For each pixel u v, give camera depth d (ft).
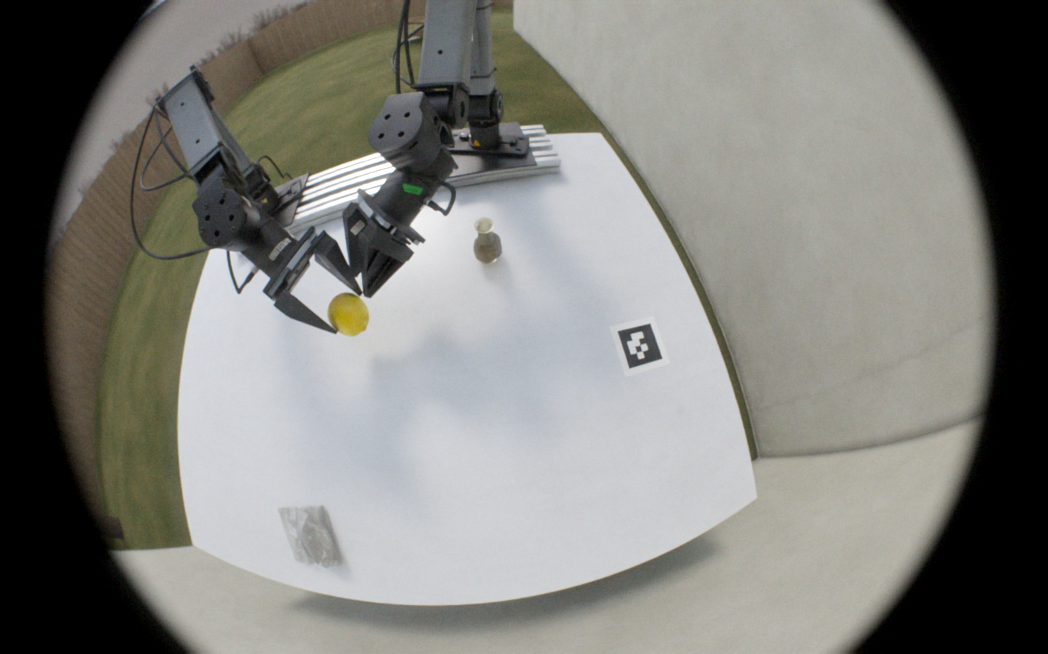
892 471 0.663
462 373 1.374
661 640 0.781
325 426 1.222
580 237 1.723
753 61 1.871
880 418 1.170
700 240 4.263
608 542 1.028
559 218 1.784
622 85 4.977
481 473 1.178
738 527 1.720
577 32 5.739
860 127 0.970
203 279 1.602
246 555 0.771
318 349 1.396
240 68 11.086
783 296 2.714
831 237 1.812
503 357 1.412
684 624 0.845
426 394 1.325
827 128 1.384
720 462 1.163
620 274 1.620
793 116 1.756
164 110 0.345
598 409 1.308
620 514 1.088
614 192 1.909
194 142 0.522
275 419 1.204
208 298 1.520
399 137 0.727
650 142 4.843
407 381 1.348
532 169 1.910
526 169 1.909
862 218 1.338
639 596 1.363
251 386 1.268
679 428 1.256
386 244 0.979
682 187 4.358
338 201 1.701
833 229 1.760
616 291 1.573
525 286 1.575
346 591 0.826
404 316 1.492
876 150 0.895
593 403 1.321
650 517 1.071
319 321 1.012
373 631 1.090
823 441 1.972
